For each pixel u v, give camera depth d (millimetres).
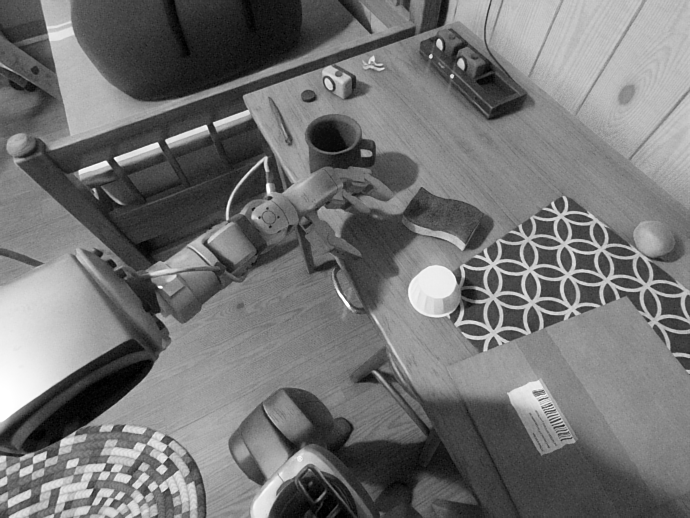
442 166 672
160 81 985
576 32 682
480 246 590
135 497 1081
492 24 840
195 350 1291
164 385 1237
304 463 439
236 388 1225
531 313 531
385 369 1241
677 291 540
